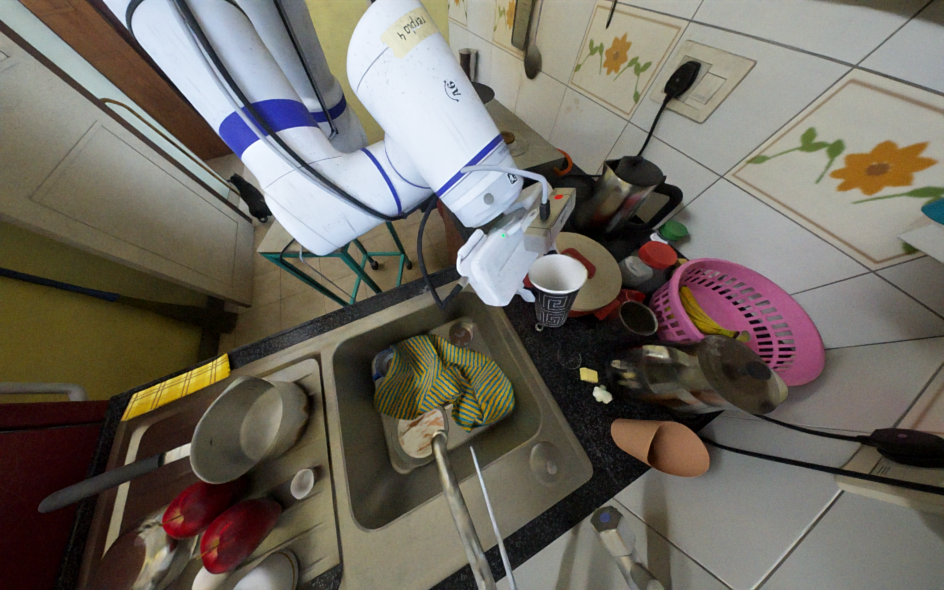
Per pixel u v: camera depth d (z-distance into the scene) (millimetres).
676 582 210
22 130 709
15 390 371
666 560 232
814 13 308
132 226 931
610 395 403
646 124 566
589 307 435
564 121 796
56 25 1366
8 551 299
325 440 400
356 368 555
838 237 361
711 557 214
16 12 913
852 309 373
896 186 299
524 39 781
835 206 354
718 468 304
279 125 204
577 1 602
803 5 313
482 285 235
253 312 1388
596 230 575
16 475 330
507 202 218
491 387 568
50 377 691
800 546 188
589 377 430
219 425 371
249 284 1460
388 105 178
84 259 875
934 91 254
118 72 1626
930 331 310
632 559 201
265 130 193
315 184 224
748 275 455
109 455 384
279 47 389
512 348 476
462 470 401
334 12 1060
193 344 1159
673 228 535
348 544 326
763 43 359
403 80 164
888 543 161
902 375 284
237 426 400
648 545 256
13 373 628
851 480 205
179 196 1217
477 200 211
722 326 493
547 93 818
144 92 1760
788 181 390
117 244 853
